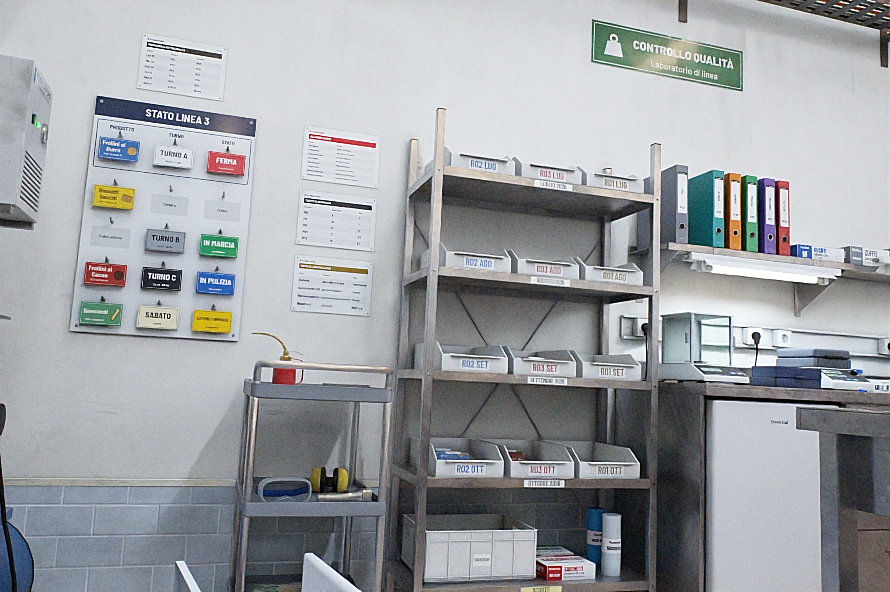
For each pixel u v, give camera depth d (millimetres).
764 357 3322
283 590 2345
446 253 2511
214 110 2698
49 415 2429
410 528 2602
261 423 2630
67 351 2466
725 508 2497
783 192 3072
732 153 3389
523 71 3104
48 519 2391
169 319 2540
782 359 3068
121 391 2503
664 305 3191
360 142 2851
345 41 2879
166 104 2648
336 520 2668
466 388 2878
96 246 2516
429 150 2937
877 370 3512
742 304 3316
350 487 2556
